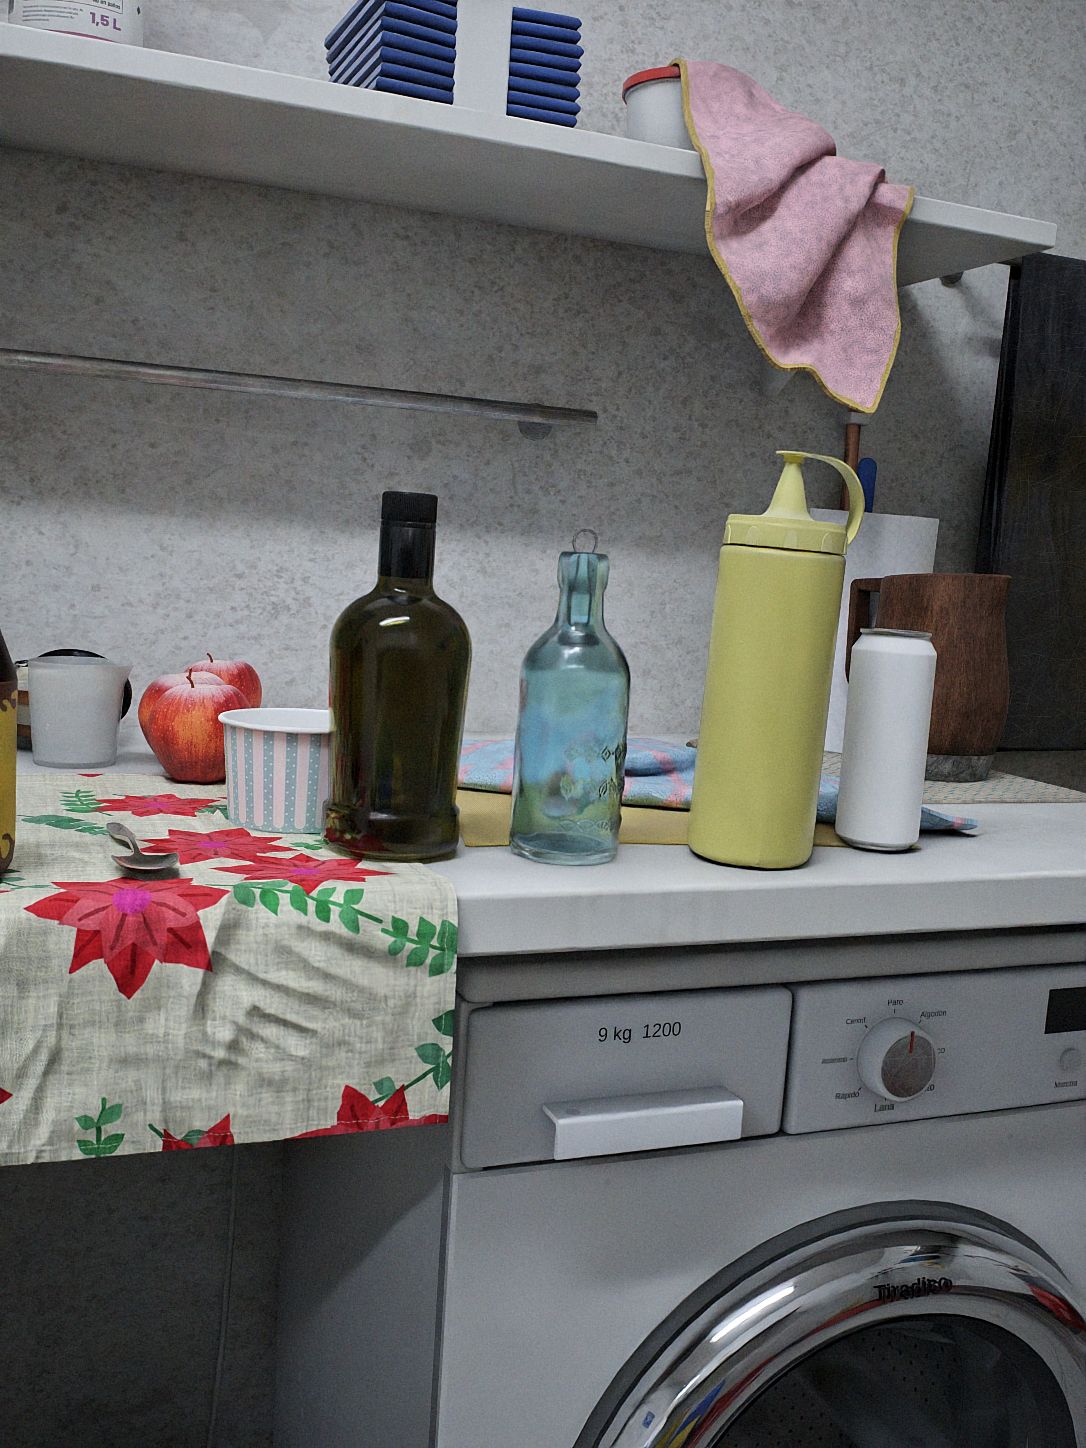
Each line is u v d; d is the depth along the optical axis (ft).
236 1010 2.122
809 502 4.660
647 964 2.632
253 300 3.892
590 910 2.354
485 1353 2.625
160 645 3.931
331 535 4.070
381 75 3.288
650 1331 2.761
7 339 3.668
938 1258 2.838
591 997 2.632
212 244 3.829
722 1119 2.634
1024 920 2.719
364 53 3.389
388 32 3.265
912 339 4.722
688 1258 2.770
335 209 3.941
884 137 4.572
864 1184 2.912
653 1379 2.695
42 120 3.328
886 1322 2.903
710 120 3.619
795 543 2.488
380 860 2.444
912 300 4.701
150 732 3.026
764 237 3.525
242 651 4.020
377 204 3.983
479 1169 2.580
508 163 3.465
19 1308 4.043
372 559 4.126
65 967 2.016
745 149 3.521
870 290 3.636
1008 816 3.359
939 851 2.868
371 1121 2.234
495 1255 2.603
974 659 3.738
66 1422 4.144
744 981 2.720
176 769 3.033
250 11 3.778
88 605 3.842
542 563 4.331
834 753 4.263
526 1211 2.615
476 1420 2.639
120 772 3.169
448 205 3.931
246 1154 4.240
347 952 2.177
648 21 4.210
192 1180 4.187
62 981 2.016
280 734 2.573
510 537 4.279
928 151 4.643
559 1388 2.699
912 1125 2.942
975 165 4.720
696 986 2.681
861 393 3.684
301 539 4.038
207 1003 2.103
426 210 4.005
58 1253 4.064
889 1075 2.792
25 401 3.707
